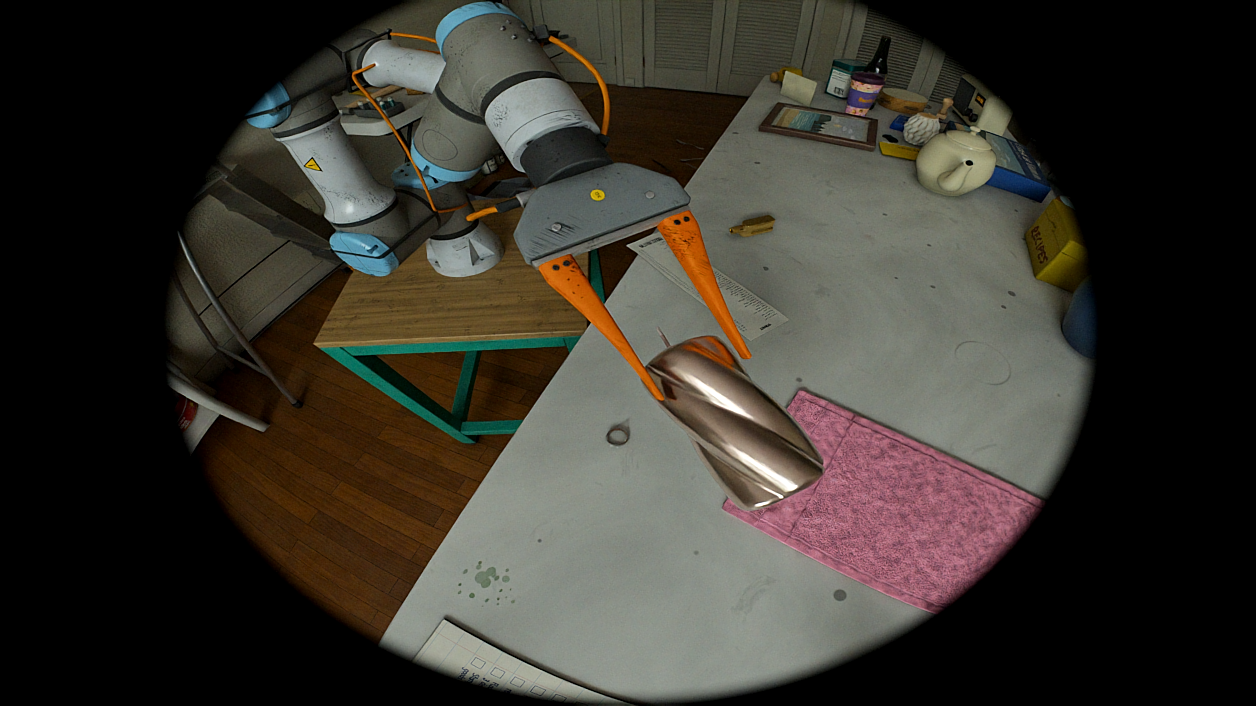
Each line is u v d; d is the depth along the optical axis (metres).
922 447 0.365
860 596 0.285
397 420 1.169
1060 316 0.474
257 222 1.184
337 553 0.905
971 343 0.450
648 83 3.032
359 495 1.013
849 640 0.260
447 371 1.285
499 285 0.644
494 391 1.231
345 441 1.122
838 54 2.353
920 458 0.358
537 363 1.297
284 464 1.067
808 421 0.390
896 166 0.743
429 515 0.982
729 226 0.611
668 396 0.257
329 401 1.214
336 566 0.881
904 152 0.779
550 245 0.235
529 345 0.611
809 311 0.491
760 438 0.229
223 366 1.293
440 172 0.325
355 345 0.584
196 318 1.076
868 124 0.866
